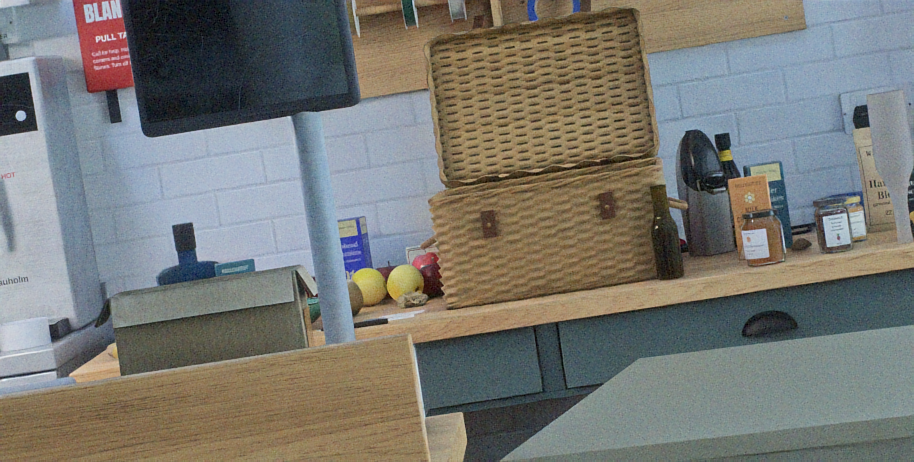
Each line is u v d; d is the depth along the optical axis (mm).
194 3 2750
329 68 2749
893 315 4938
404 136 5711
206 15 2750
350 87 2752
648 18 5650
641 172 5012
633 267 5031
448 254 5058
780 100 5673
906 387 3225
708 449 3078
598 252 5034
